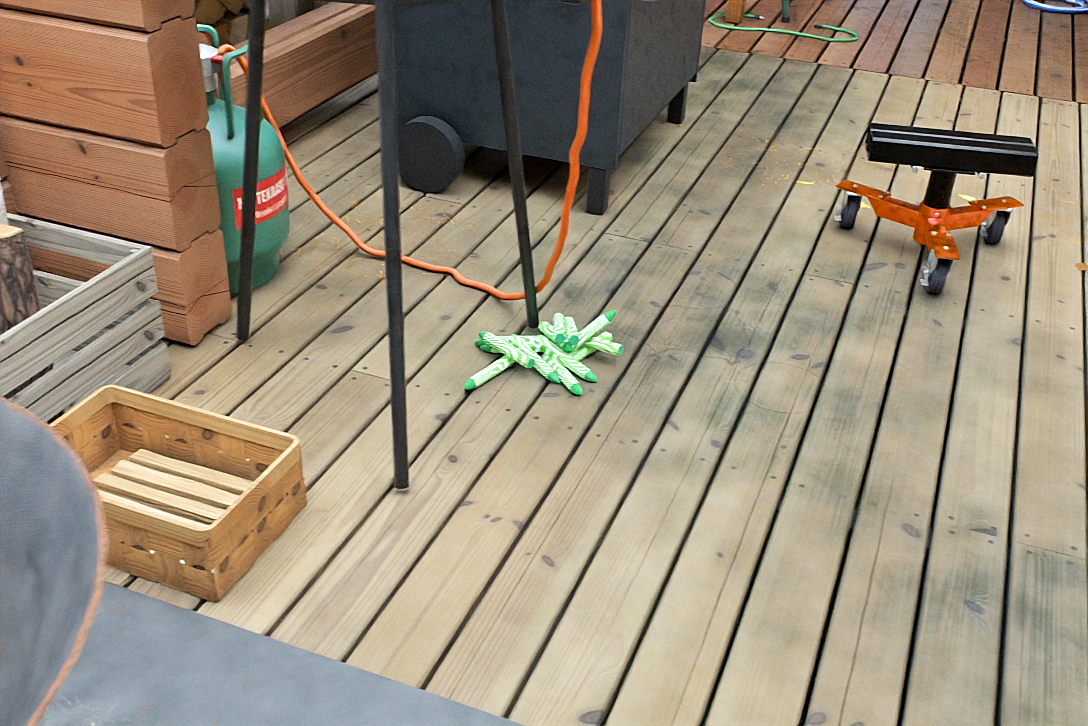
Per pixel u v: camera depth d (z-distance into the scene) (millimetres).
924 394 1775
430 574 1387
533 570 1401
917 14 3709
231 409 1672
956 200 2426
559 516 1490
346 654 1281
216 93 2197
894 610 1367
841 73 3144
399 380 1442
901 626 1344
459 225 2224
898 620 1353
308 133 2624
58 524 863
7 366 1407
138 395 1494
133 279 1594
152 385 1690
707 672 1272
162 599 1334
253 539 1373
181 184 1678
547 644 1330
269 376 1752
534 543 1444
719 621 1340
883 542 1472
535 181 2422
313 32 2487
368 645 1285
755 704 1235
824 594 1385
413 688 1228
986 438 1681
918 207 2158
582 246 2166
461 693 1232
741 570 1417
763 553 1615
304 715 1191
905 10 3742
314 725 1181
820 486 1566
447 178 2314
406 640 1294
